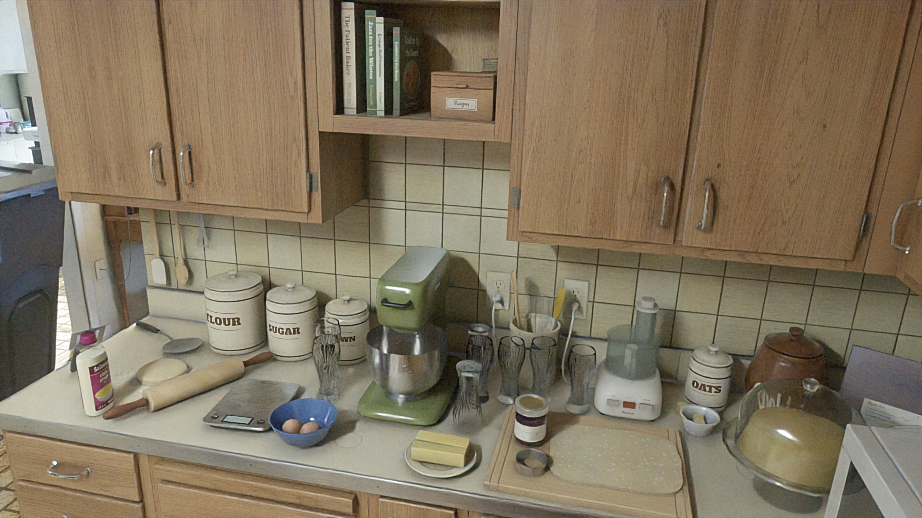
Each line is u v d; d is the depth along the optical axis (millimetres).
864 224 1326
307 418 1573
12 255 2936
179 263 2047
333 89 1506
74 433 1547
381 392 1666
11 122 5889
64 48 1598
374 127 1505
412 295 1510
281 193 1589
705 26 1295
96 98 1620
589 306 1834
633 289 1792
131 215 3916
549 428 1563
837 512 1113
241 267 2043
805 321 1717
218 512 1549
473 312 1918
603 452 1467
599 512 1314
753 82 1291
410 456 1448
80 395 1678
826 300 1690
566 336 1867
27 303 3124
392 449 1496
